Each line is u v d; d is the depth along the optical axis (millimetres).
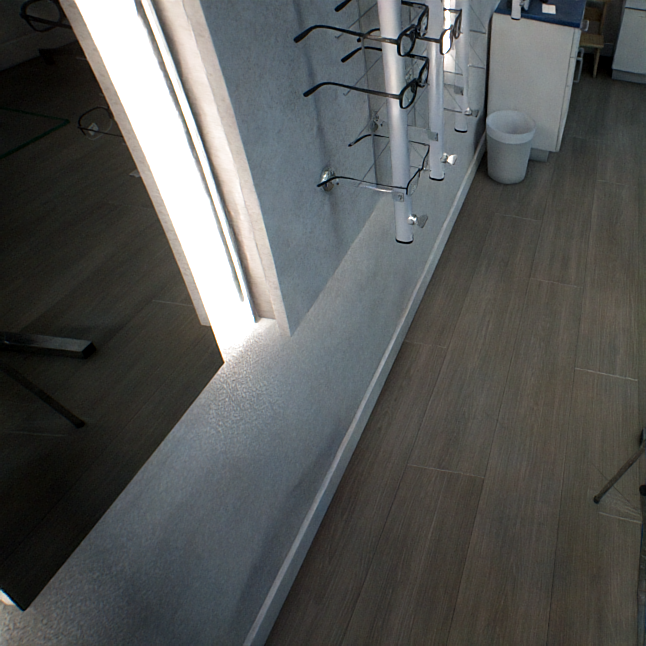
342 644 1430
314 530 1571
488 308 2260
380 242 1654
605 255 2601
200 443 973
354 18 1014
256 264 911
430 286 2313
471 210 2731
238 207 841
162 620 1004
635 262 2590
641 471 1826
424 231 2155
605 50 4367
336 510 1637
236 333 999
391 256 1788
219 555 1130
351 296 1503
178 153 783
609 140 3424
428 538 1607
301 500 1470
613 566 1615
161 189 766
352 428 1713
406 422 1849
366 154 1166
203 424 968
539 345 2149
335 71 970
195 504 1005
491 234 2612
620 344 2205
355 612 1475
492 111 2985
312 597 1490
